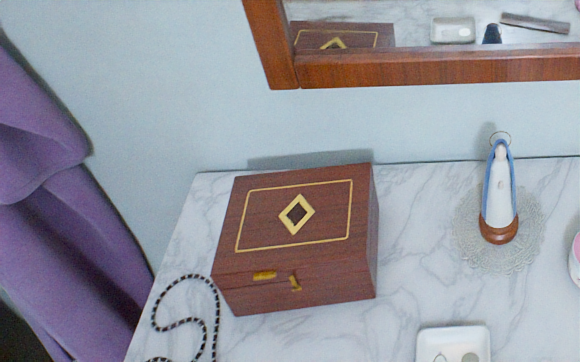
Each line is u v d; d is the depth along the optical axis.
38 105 0.799
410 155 1.010
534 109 0.959
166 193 1.029
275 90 0.892
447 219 0.922
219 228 0.901
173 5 0.782
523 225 0.918
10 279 0.860
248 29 0.816
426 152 1.008
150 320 0.798
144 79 0.860
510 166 0.824
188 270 0.851
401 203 0.941
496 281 0.850
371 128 0.960
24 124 0.774
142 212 1.058
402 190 0.959
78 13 0.780
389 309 0.817
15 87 0.764
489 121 0.970
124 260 1.080
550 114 0.969
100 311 0.990
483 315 0.814
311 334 0.790
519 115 0.966
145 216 1.066
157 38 0.815
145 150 0.956
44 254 0.887
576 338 0.795
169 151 0.961
